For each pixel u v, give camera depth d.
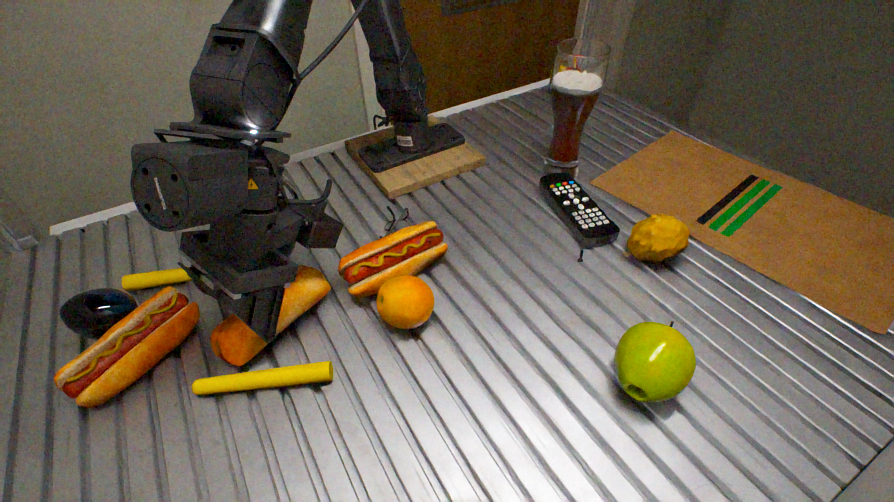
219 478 0.426
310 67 0.437
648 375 0.428
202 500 0.421
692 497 0.409
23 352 0.545
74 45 0.848
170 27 0.906
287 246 0.599
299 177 0.788
